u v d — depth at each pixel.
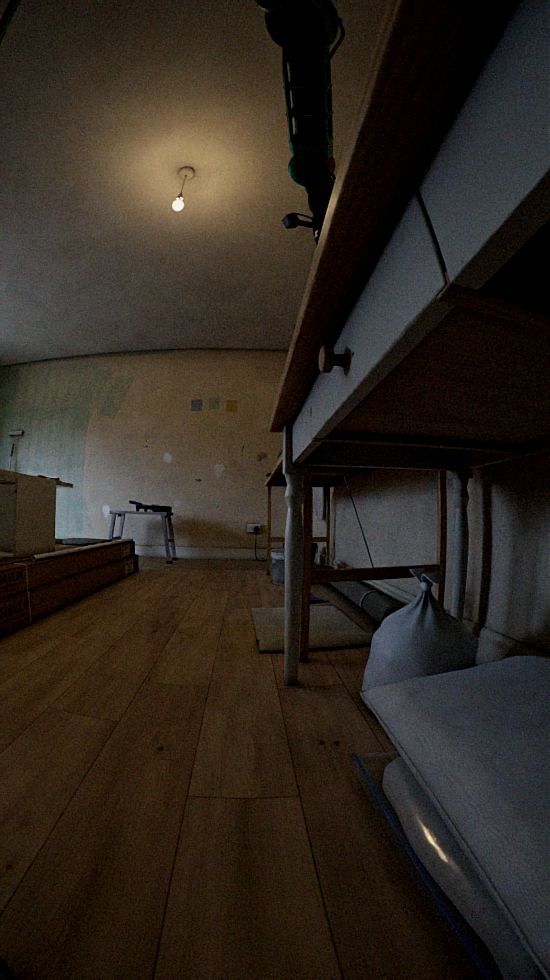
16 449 3.623
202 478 3.728
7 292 2.235
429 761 0.287
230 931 0.151
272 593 2.052
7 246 1.684
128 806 0.357
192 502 3.701
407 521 1.489
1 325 2.737
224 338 3.613
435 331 0.245
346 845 0.295
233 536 3.697
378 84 0.094
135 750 0.516
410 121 0.117
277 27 0.176
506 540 0.817
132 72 0.665
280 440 3.808
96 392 3.738
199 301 2.868
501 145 0.080
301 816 0.366
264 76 0.779
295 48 0.223
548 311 0.168
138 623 1.344
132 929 0.131
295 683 0.858
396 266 0.229
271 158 1.332
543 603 0.640
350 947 0.118
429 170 0.148
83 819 0.302
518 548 0.763
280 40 0.205
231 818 0.361
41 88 0.583
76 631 1.145
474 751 0.257
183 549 3.637
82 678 0.783
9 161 0.969
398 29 0.050
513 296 0.166
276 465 1.759
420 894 0.178
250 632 1.317
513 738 0.243
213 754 0.535
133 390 3.764
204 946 0.124
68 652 0.939
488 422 0.484
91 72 0.597
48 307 2.631
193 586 2.197
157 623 1.369
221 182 1.514
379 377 0.324
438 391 0.378
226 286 2.651
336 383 0.439
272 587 2.234
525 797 0.162
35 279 2.173
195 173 1.425
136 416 3.742
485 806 0.180
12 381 3.685
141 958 0.091
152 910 0.168
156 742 0.554
